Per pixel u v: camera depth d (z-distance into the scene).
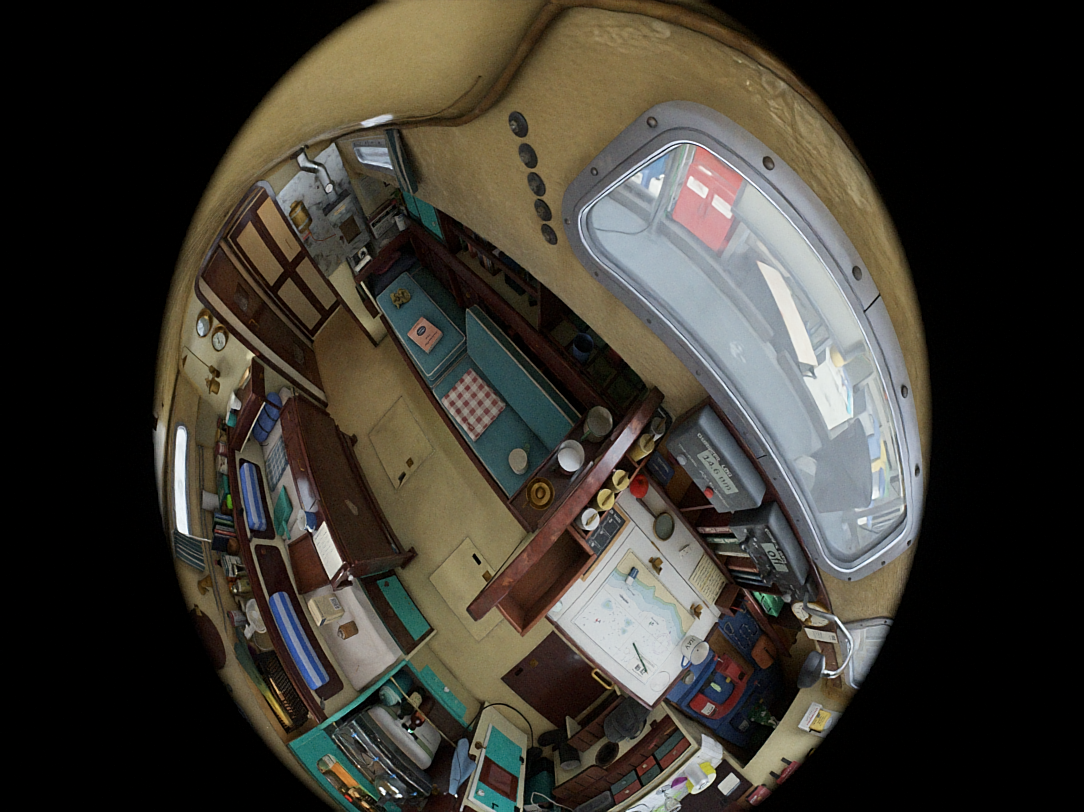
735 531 0.362
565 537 0.558
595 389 0.848
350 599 0.871
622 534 0.771
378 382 1.806
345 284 1.310
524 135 0.229
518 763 0.762
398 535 1.484
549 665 1.262
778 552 0.270
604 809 0.416
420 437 1.682
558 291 0.513
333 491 0.967
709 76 0.054
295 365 1.408
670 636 0.655
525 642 1.311
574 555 0.546
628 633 0.669
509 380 1.019
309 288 1.600
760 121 0.054
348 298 1.399
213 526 0.419
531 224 0.396
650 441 0.436
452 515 1.538
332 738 0.363
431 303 1.266
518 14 0.059
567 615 0.697
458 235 0.892
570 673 1.242
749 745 0.467
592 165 0.210
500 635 1.322
